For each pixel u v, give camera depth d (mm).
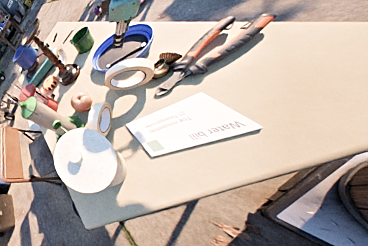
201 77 259
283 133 178
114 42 323
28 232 1258
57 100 607
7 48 5996
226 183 198
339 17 467
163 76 310
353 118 150
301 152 165
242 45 232
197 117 241
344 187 313
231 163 201
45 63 711
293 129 174
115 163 208
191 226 559
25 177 1594
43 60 729
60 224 1029
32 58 724
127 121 338
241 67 225
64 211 1040
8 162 702
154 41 354
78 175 250
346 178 314
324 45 176
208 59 246
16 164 721
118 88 373
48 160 834
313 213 342
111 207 302
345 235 310
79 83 529
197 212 559
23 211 1414
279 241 421
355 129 147
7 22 3425
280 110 185
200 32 284
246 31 219
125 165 290
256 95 204
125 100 361
